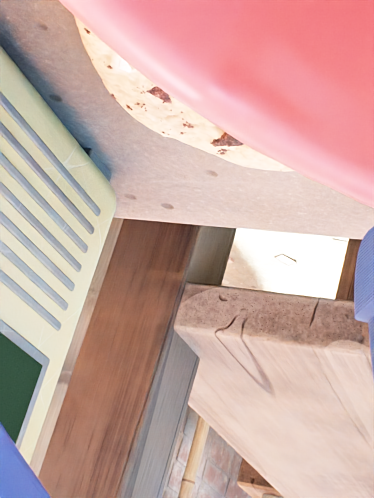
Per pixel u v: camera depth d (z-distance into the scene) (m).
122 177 0.325
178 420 0.395
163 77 0.077
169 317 0.383
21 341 0.273
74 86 0.281
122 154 0.310
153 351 0.379
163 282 0.391
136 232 0.407
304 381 0.397
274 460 0.535
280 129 0.081
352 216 0.305
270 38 0.081
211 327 0.377
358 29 0.085
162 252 0.398
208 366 0.415
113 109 0.287
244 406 0.455
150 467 0.376
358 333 0.355
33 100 0.271
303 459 0.515
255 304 0.375
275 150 0.082
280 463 0.537
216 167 0.301
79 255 0.299
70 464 0.369
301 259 2.447
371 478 0.511
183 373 0.395
